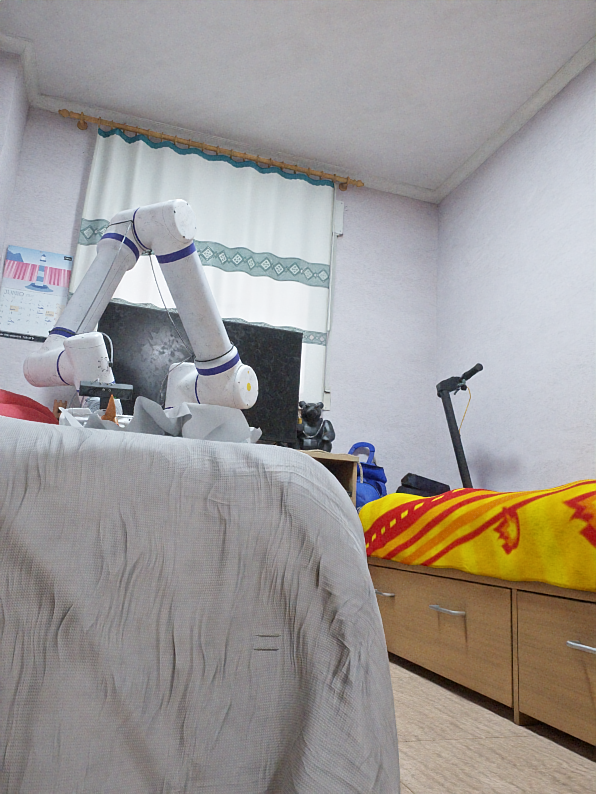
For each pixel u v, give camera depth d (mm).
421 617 1768
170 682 307
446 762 1086
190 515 332
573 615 1218
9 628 290
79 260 3082
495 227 3254
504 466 2931
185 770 302
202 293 1979
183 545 325
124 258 1876
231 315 3256
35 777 266
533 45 2692
